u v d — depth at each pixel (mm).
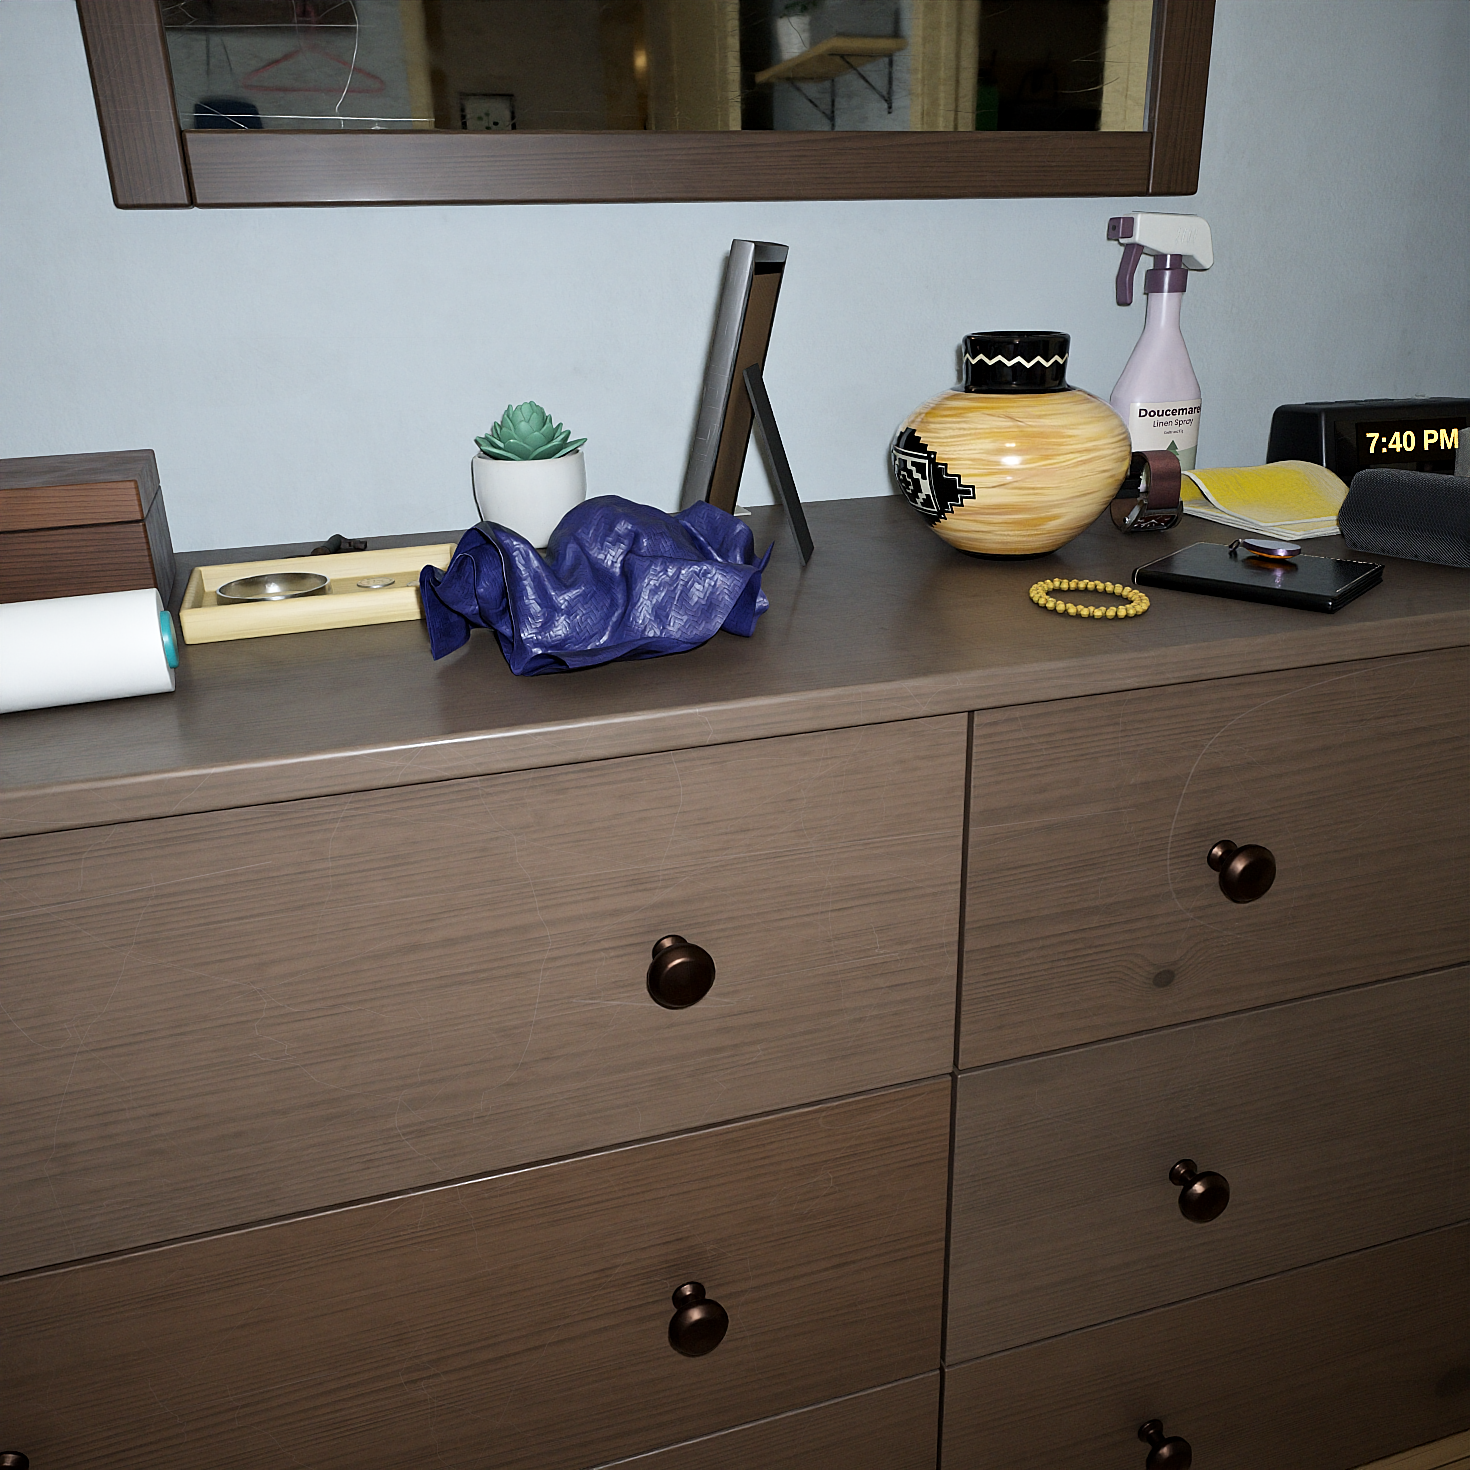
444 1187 644
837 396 1058
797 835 634
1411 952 796
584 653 597
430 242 927
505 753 562
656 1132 671
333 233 907
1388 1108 841
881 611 729
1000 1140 747
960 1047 714
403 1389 680
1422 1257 909
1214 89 1063
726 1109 680
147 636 590
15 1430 619
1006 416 774
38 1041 556
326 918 576
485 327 958
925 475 801
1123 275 1013
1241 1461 929
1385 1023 812
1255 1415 914
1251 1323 877
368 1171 628
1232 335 1147
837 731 621
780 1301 739
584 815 596
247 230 890
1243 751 701
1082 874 697
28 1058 557
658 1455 752
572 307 972
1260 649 665
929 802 651
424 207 918
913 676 614
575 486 909
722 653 658
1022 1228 778
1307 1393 924
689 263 986
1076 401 788
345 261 915
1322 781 725
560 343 978
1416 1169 872
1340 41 1082
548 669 610
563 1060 639
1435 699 729
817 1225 727
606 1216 681
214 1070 585
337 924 578
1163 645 652
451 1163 640
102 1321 612
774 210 991
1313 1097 816
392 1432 688
